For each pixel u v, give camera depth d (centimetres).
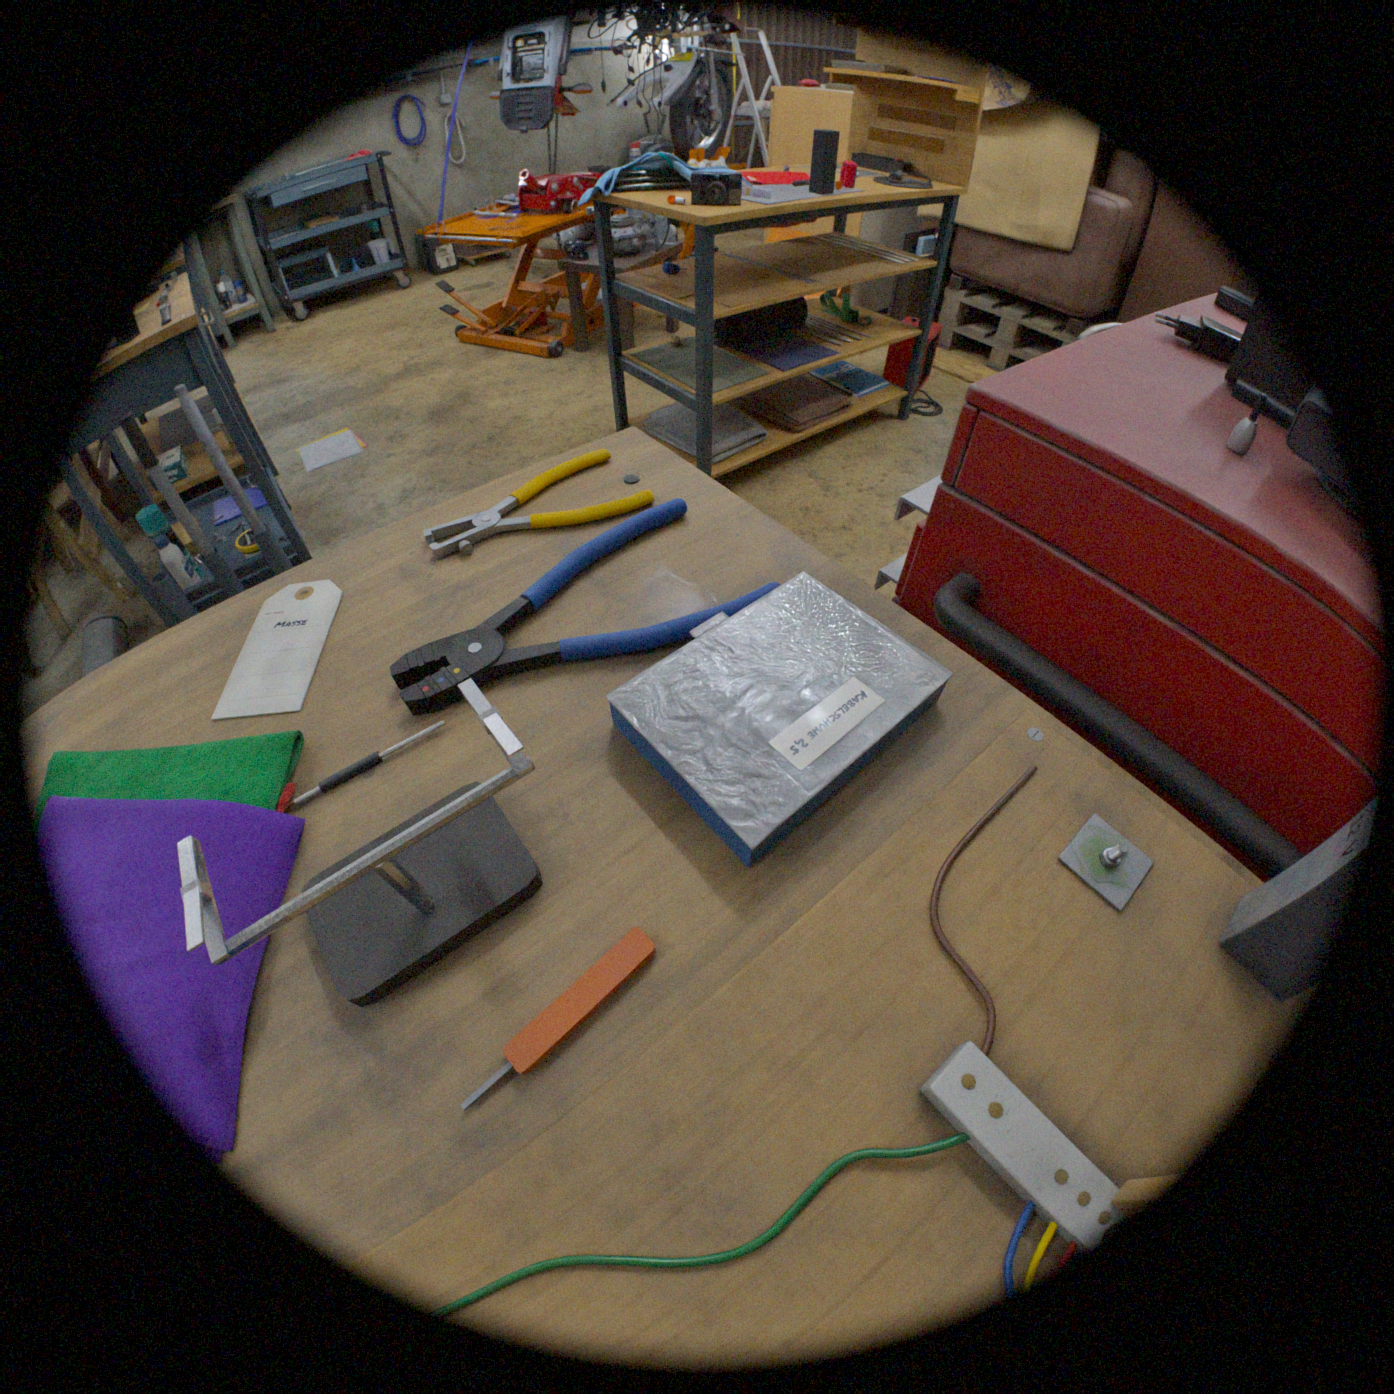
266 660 33.2
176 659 33.5
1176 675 32.2
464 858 24.7
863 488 202.6
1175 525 28.4
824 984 21.1
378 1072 20.4
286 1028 21.1
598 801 27.7
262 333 323.4
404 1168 18.4
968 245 244.1
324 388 262.7
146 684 32.2
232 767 26.9
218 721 30.5
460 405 244.3
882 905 22.9
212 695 31.7
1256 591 26.5
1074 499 32.3
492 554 39.2
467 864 24.5
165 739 29.7
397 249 371.5
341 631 34.8
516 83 230.5
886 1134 18.0
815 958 21.6
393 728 30.3
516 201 270.4
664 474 45.2
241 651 33.7
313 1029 21.2
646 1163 17.5
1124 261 215.3
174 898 22.1
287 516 143.1
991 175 217.3
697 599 36.4
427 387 257.3
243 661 33.1
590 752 29.4
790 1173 17.3
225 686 31.9
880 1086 18.9
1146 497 29.0
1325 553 24.6
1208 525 27.1
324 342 303.2
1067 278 219.7
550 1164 17.4
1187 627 30.4
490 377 261.6
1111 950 21.5
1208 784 30.2
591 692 31.8
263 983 22.2
